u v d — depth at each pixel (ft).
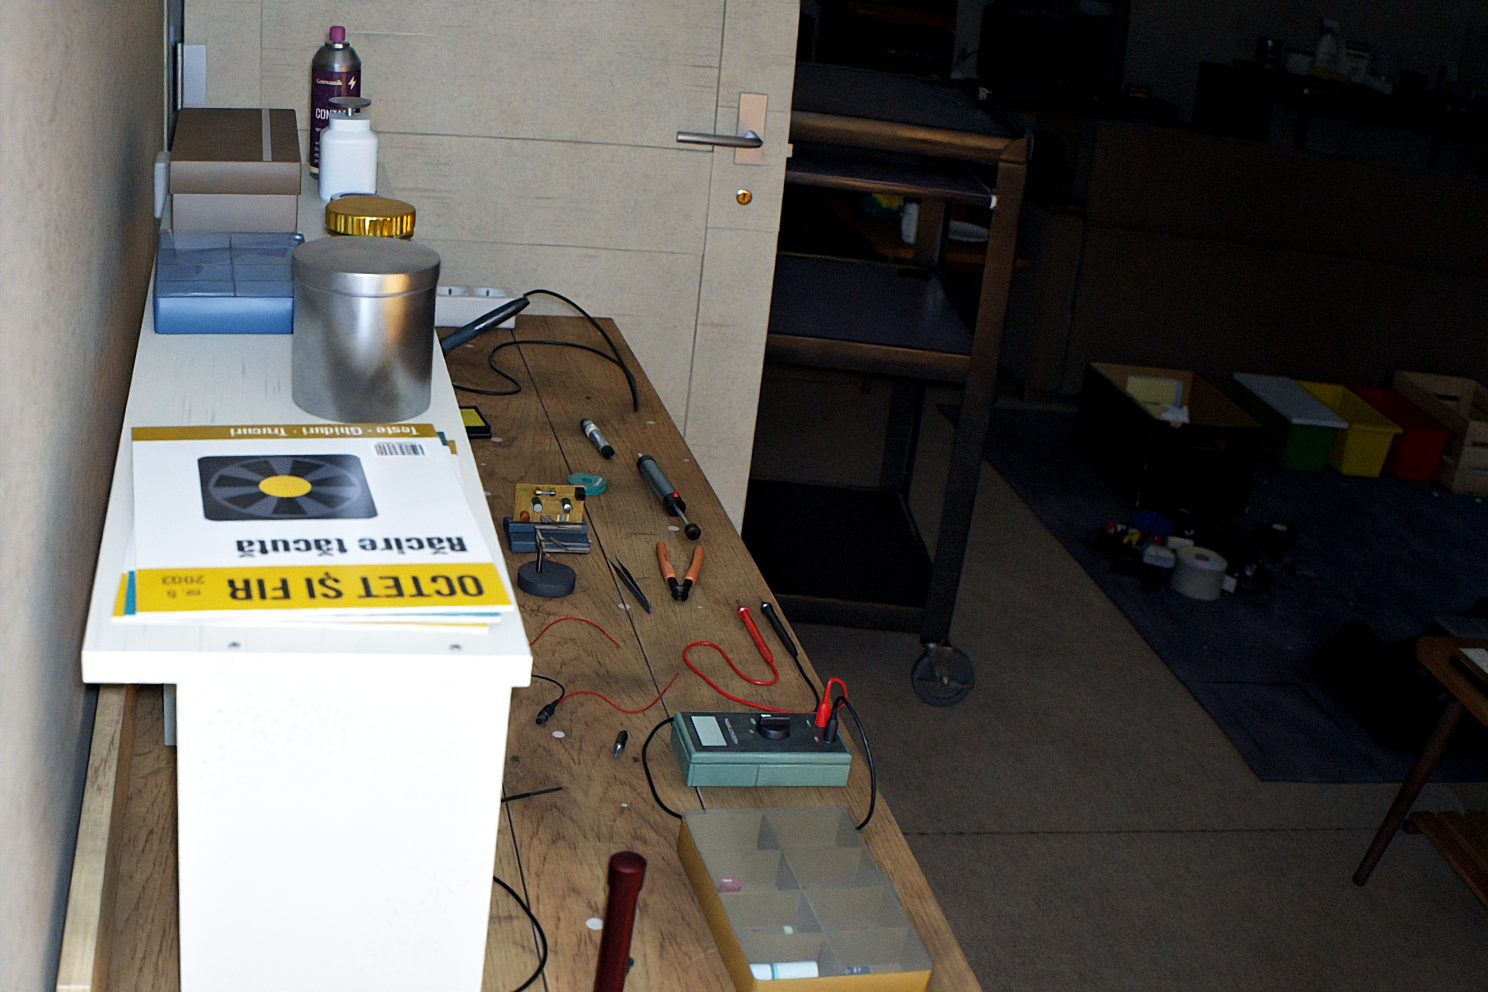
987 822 9.271
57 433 3.674
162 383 4.350
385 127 8.280
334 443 3.914
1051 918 8.510
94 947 3.546
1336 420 13.820
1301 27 20.504
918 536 10.903
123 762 4.375
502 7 7.957
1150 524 12.739
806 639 11.077
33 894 3.344
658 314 8.675
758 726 4.680
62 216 3.660
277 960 3.486
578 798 4.583
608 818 4.504
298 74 8.169
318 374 4.100
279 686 3.183
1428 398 14.217
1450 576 12.354
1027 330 14.900
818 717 4.709
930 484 13.417
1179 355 14.823
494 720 3.221
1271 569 12.034
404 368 4.077
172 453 3.849
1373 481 14.071
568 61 8.069
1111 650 11.064
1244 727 10.168
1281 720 10.269
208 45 8.079
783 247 19.463
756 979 3.772
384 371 4.060
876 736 10.047
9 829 2.990
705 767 4.610
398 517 3.573
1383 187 14.019
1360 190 14.047
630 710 4.980
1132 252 14.351
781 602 10.155
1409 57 20.607
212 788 3.288
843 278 10.506
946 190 8.684
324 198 5.963
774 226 8.371
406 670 3.169
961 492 9.626
